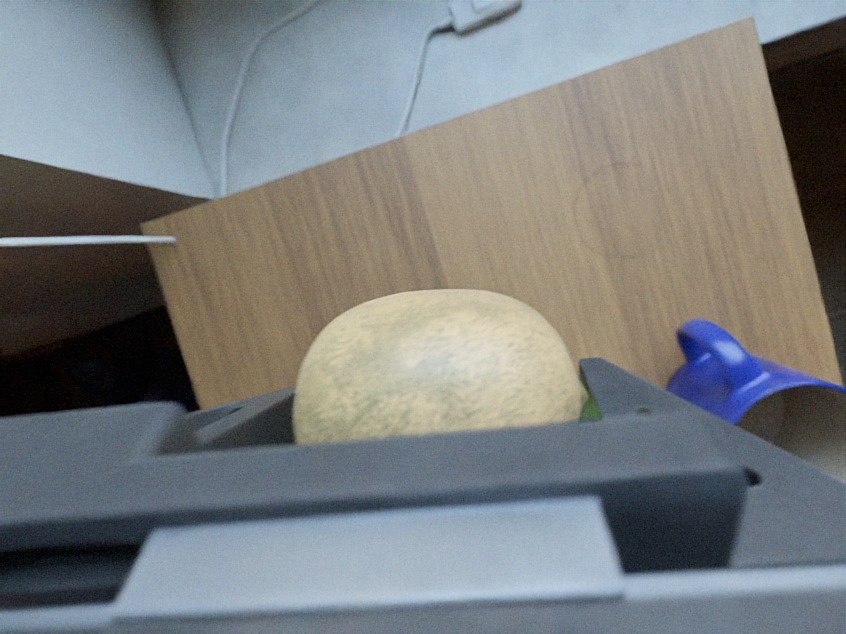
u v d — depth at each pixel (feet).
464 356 0.241
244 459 0.170
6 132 1.005
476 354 0.241
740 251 1.182
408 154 1.258
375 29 1.598
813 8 1.438
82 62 1.275
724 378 1.024
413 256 1.281
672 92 1.167
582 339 1.248
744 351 0.942
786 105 4.262
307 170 1.294
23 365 2.738
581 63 1.530
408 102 1.576
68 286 2.485
